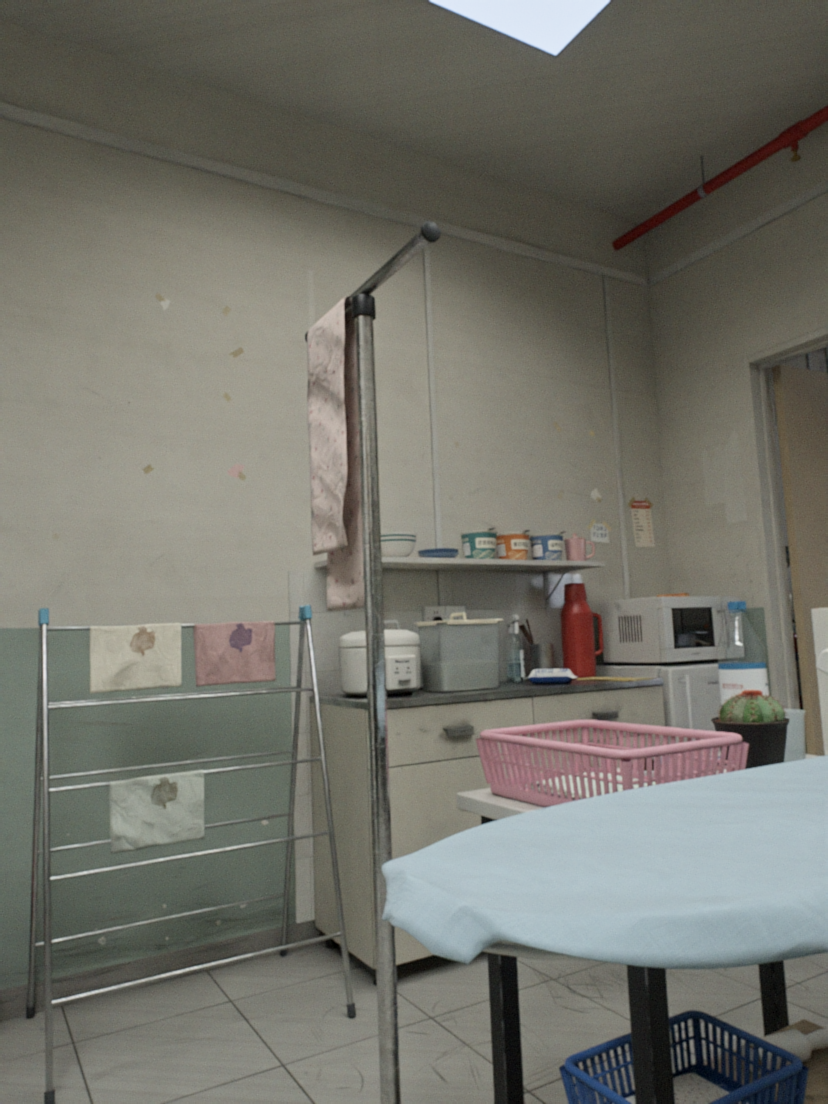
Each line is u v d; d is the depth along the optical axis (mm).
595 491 3423
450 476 3055
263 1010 2129
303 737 2636
